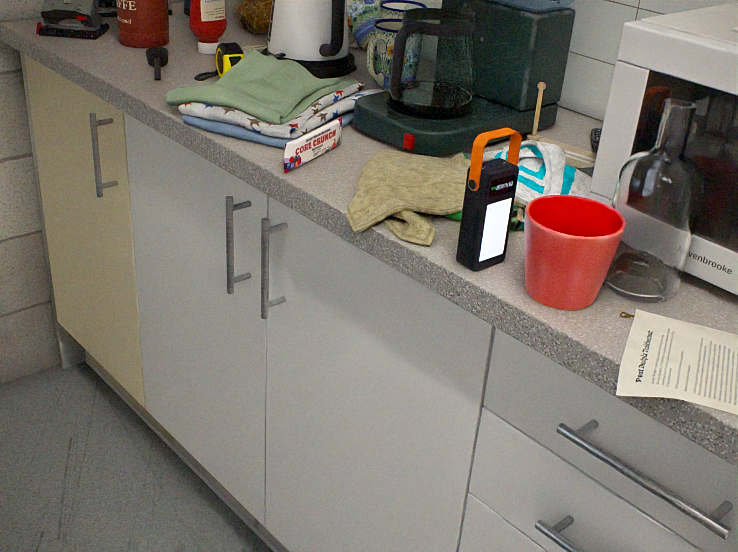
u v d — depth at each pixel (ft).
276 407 4.809
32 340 7.237
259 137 4.217
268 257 4.199
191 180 4.796
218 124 4.307
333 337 4.188
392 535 4.299
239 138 4.290
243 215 4.489
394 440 4.053
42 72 5.943
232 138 4.283
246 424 5.143
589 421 3.086
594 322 2.980
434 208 3.575
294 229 4.173
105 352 6.561
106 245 5.956
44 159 6.375
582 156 4.396
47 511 6.008
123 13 5.514
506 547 3.663
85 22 5.737
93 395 7.173
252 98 4.406
